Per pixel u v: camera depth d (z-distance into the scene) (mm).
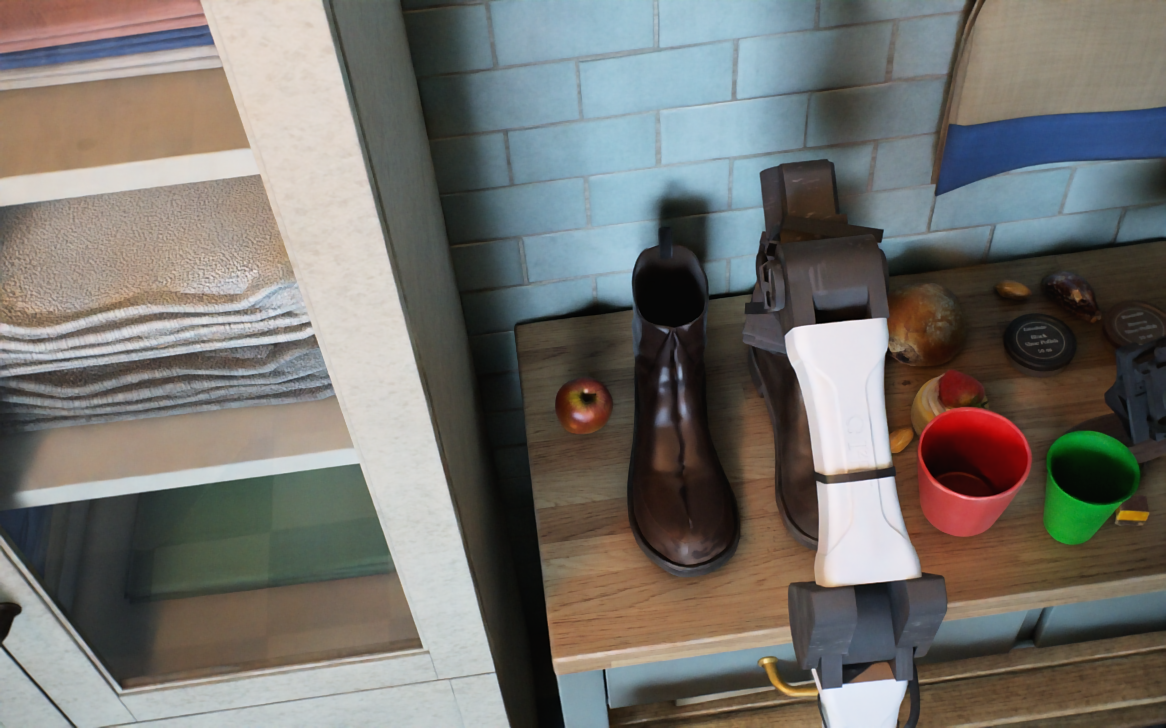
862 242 933
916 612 893
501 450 1744
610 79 1283
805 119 1356
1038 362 1431
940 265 1563
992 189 1472
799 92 1329
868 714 980
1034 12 1196
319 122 730
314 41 688
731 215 1453
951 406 1370
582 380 1402
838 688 969
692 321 1289
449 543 1089
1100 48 1218
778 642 1299
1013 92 1266
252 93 709
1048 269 1545
